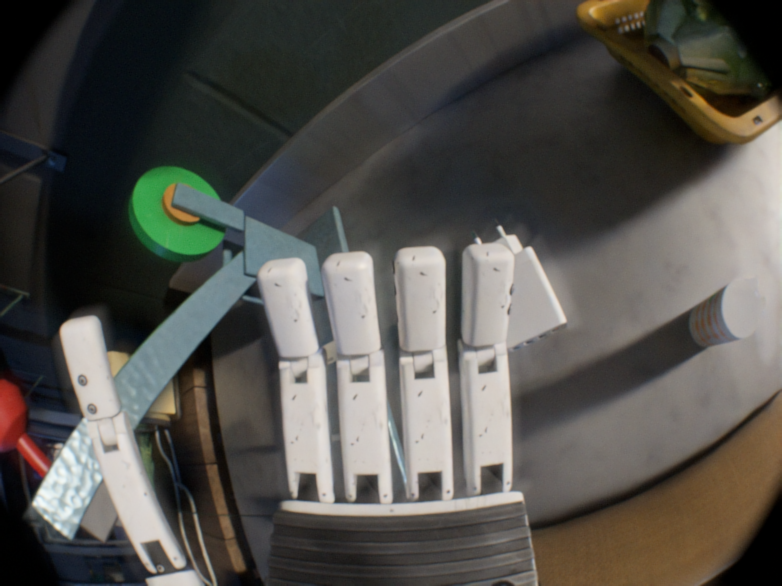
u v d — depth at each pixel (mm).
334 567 59
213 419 477
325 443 93
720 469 79
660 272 156
